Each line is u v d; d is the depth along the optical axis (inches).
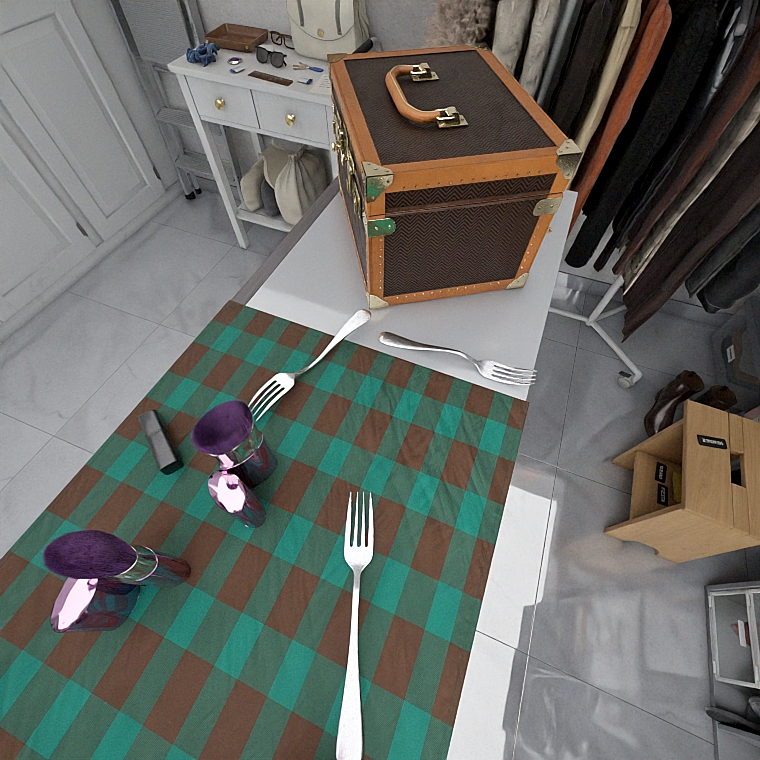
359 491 15.64
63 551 9.84
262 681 12.39
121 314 71.62
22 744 11.65
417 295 20.78
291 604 13.51
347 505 15.34
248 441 13.17
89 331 69.40
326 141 55.45
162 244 82.30
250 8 59.34
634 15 32.63
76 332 69.25
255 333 20.06
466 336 20.06
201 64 55.27
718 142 37.73
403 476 15.99
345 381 18.49
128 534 14.74
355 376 18.65
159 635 13.04
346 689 12.15
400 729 11.79
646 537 47.12
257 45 58.22
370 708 12.05
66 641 12.96
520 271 20.81
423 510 15.25
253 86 52.72
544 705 41.93
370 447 16.67
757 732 38.87
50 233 68.79
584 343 68.51
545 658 44.10
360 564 14.02
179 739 11.67
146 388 63.05
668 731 40.98
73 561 9.61
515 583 48.09
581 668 43.65
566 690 42.62
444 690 12.29
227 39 59.81
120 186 77.61
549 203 17.41
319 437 16.91
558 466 56.25
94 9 65.38
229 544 14.55
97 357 66.34
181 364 18.98
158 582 12.55
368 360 19.17
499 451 16.61
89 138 69.78
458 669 12.57
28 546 14.52
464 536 14.74
